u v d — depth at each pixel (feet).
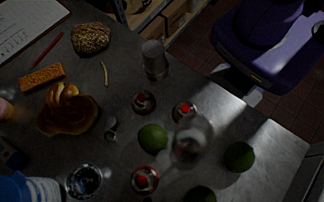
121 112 1.726
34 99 1.784
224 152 1.592
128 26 3.190
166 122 1.688
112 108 1.740
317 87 4.936
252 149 1.445
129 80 1.832
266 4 1.587
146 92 1.667
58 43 1.992
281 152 1.585
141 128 1.533
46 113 1.572
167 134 1.531
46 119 1.564
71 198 1.495
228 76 4.088
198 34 5.552
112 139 1.590
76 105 1.584
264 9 1.606
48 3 2.169
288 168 1.542
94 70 1.875
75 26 1.951
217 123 1.677
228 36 1.921
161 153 1.600
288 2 1.499
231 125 1.669
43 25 2.062
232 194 1.486
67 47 1.973
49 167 1.576
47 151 1.620
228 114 1.703
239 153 1.397
